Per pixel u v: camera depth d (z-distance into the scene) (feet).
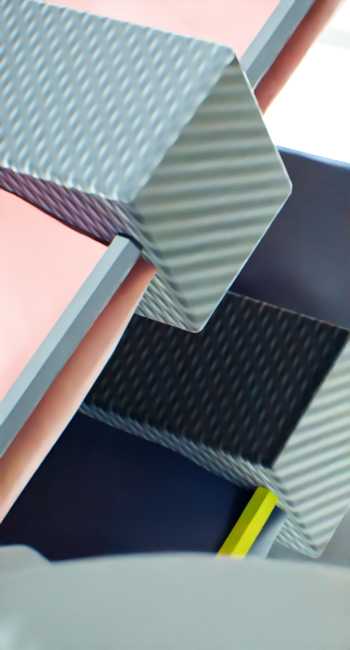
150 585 0.251
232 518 1.531
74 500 1.542
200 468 1.559
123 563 0.259
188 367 1.566
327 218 1.683
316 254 1.659
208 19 1.369
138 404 1.556
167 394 1.555
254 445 1.501
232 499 1.544
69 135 1.266
